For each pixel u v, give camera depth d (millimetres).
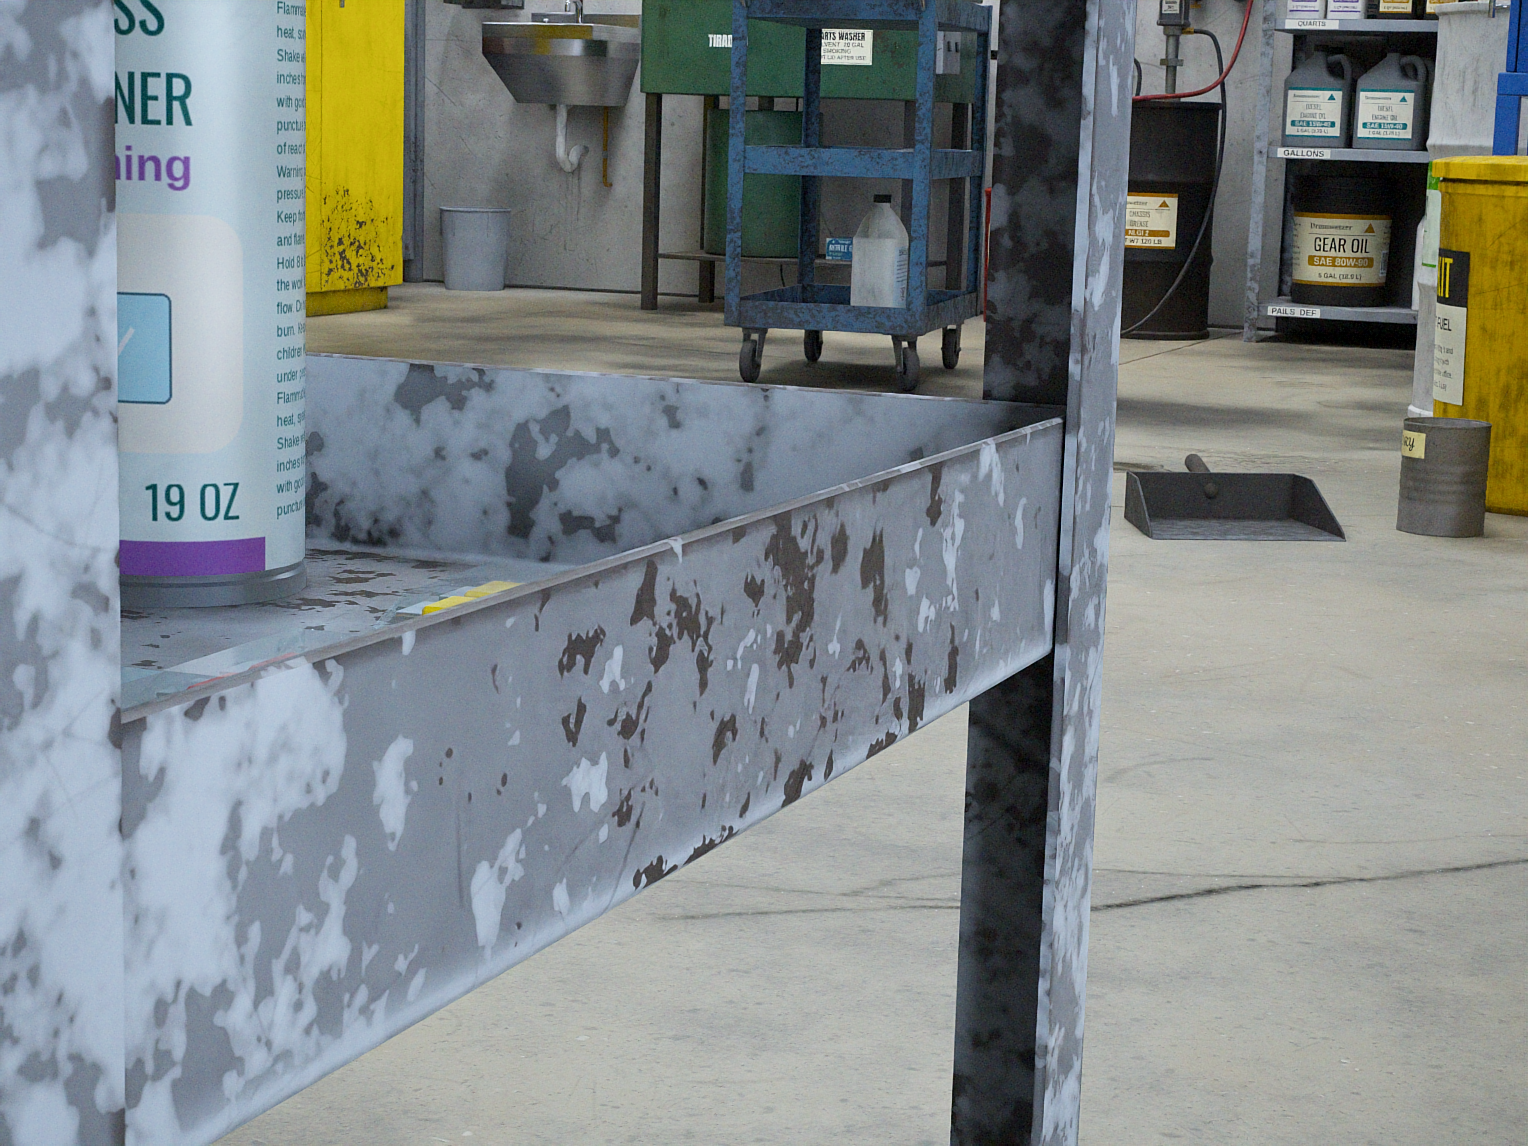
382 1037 381
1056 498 669
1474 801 2519
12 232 284
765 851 2274
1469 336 4448
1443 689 3025
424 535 773
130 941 322
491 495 763
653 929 2048
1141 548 3968
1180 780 2566
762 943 2022
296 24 689
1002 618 636
